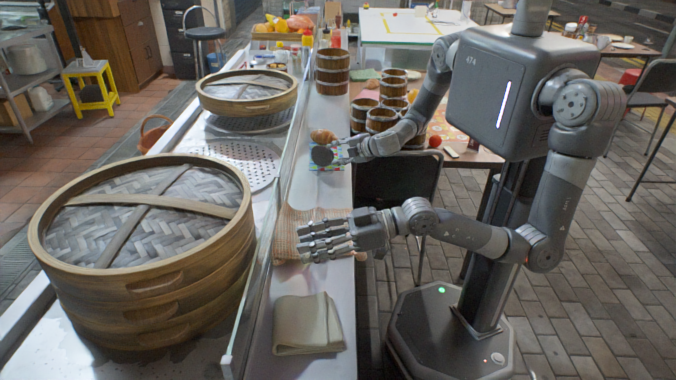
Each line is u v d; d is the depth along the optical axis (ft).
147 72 15.041
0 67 11.298
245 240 2.806
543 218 2.782
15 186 9.232
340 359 2.589
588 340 5.972
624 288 6.876
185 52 16.037
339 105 6.380
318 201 4.101
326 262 3.346
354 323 2.830
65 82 11.722
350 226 2.644
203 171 3.306
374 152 3.965
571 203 2.681
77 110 12.236
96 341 2.635
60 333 2.718
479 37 3.089
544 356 5.732
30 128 10.934
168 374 2.482
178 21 14.635
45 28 11.237
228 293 2.761
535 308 6.466
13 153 10.556
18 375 2.460
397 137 3.844
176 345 2.654
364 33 12.734
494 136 3.115
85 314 2.459
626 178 10.005
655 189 9.597
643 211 8.820
